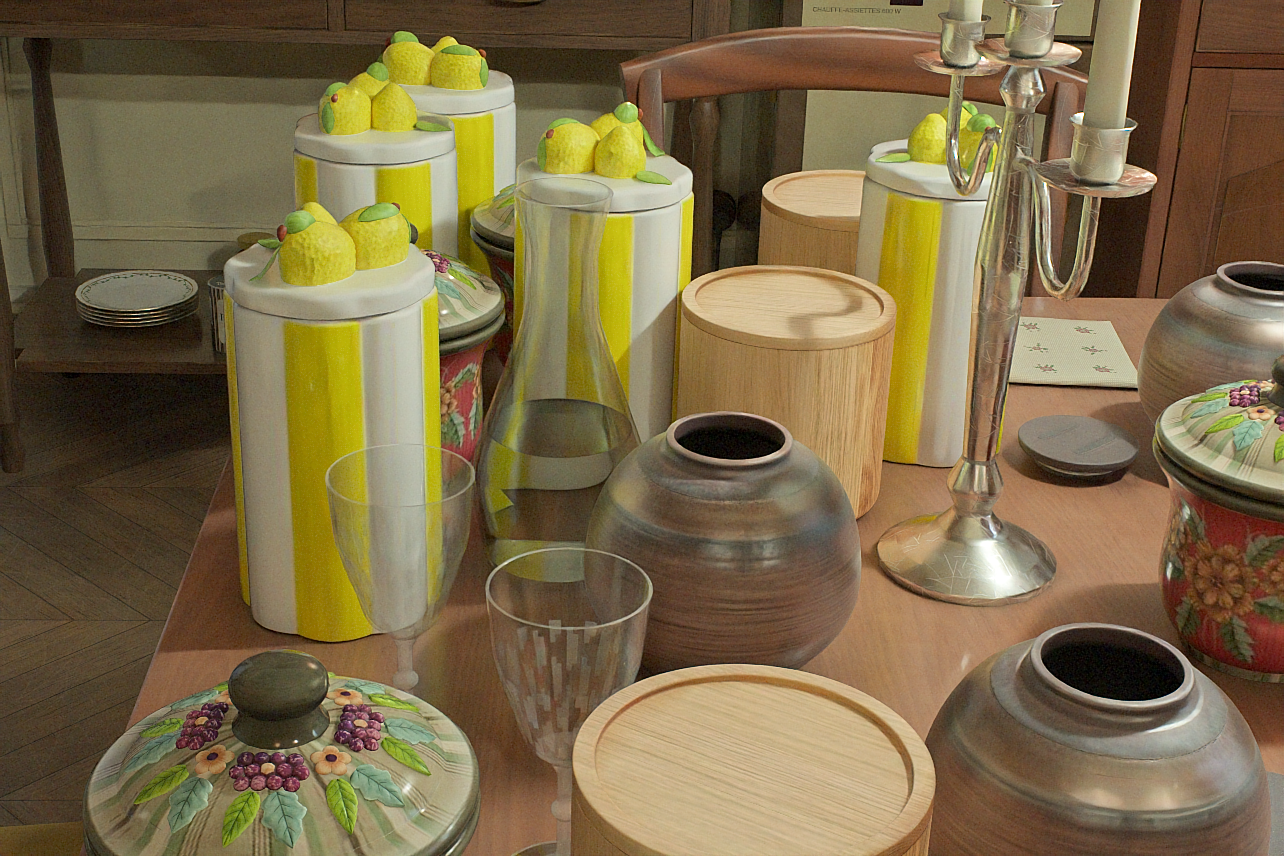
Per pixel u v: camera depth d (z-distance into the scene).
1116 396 1.406
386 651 1.024
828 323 1.143
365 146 1.224
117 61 3.118
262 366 0.971
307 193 1.253
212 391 3.247
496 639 1.040
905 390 1.254
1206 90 2.722
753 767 0.694
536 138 3.212
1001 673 0.782
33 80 3.060
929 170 1.209
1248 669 1.020
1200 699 0.762
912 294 1.226
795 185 1.425
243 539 1.046
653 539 0.937
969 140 1.206
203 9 2.621
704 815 0.665
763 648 0.940
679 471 0.951
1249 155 2.774
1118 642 0.798
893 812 0.671
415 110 1.263
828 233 1.340
